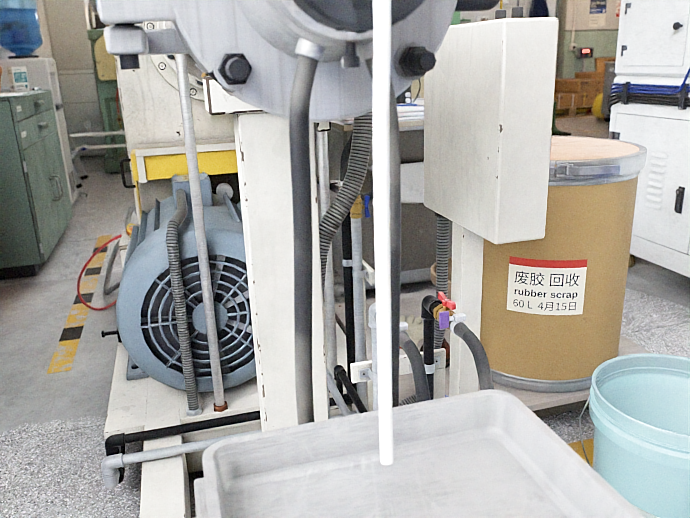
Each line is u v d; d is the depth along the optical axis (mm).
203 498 498
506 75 816
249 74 490
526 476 504
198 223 1262
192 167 1226
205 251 1285
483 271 1445
